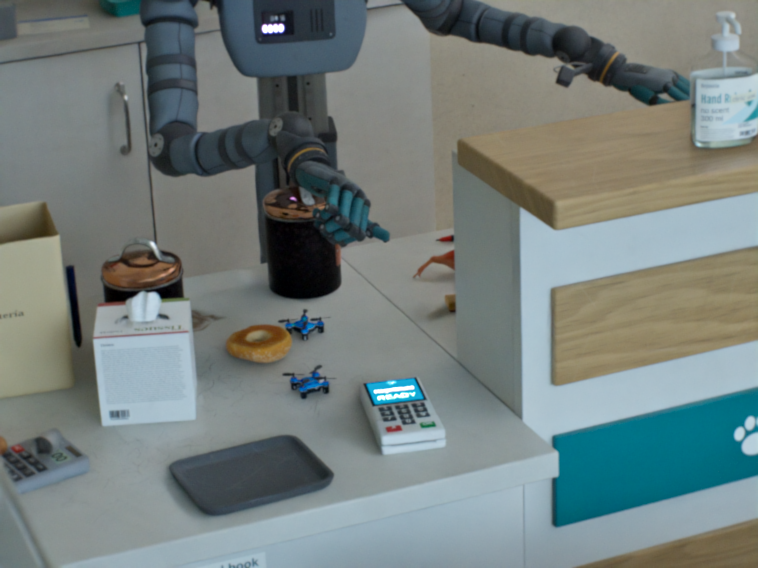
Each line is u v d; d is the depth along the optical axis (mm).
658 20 4650
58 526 2252
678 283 2473
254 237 4049
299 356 2670
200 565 2353
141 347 2457
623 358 2478
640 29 4639
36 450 2369
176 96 2934
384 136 4088
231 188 3993
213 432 2465
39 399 2574
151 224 3951
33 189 3830
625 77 3121
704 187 2295
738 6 4724
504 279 2441
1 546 669
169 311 2520
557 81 3084
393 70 4047
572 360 2448
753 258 2506
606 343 2460
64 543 2215
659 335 2488
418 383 2513
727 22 2323
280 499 2287
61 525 2254
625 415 2524
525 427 2443
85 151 3846
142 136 3882
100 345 2452
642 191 2264
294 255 2825
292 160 2700
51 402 2564
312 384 2548
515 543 2523
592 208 2245
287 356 2672
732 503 2644
